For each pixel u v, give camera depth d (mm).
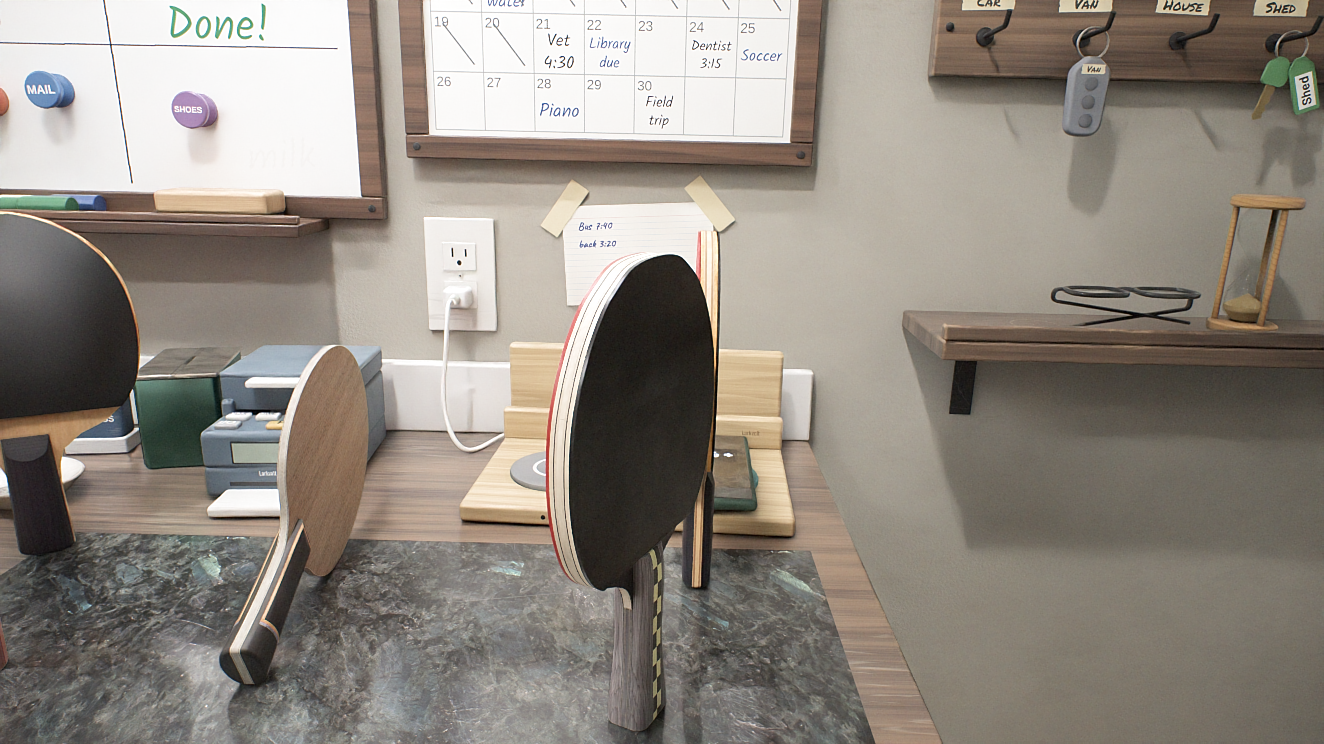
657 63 793
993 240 844
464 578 600
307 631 533
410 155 813
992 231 842
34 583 581
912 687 494
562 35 787
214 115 806
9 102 810
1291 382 879
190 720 452
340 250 855
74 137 818
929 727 461
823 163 826
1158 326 810
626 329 380
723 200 837
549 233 848
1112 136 816
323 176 825
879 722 464
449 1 781
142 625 536
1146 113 810
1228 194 829
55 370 596
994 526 927
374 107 801
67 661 499
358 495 662
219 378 779
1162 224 838
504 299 866
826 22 792
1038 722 993
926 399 889
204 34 791
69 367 599
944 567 941
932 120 814
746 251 850
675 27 784
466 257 848
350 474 643
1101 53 779
